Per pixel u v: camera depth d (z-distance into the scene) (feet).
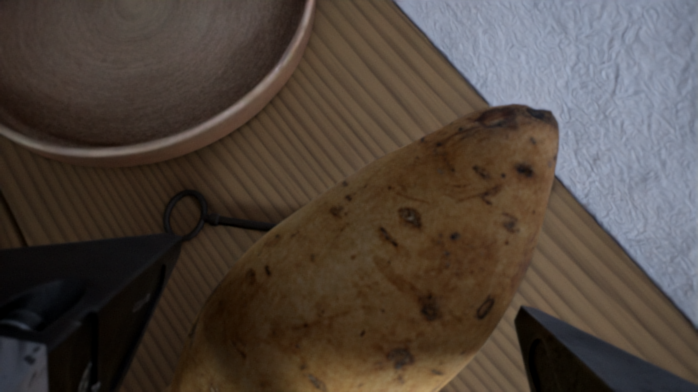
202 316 0.388
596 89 0.708
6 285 0.263
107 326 0.279
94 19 0.998
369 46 0.981
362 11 1.010
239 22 0.983
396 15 1.004
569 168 0.861
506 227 0.350
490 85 0.923
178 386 0.401
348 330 0.342
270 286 0.358
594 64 0.686
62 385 0.234
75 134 0.911
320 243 0.355
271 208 0.874
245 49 0.961
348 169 0.894
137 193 0.893
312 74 0.964
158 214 0.878
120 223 0.875
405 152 0.379
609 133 0.734
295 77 0.963
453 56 0.975
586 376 0.332
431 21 0.972
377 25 0.997
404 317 0.343
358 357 0.345
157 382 0.783
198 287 0.832
